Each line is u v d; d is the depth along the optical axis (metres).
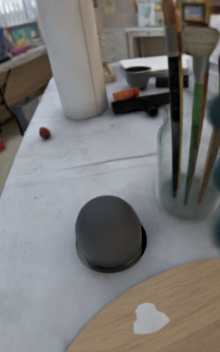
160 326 0.164
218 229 0.051
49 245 0.252
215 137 0.193
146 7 3.144
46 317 0.185
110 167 0.350
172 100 0.185
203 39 0.127
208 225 0.244
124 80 0.697
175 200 0.282
